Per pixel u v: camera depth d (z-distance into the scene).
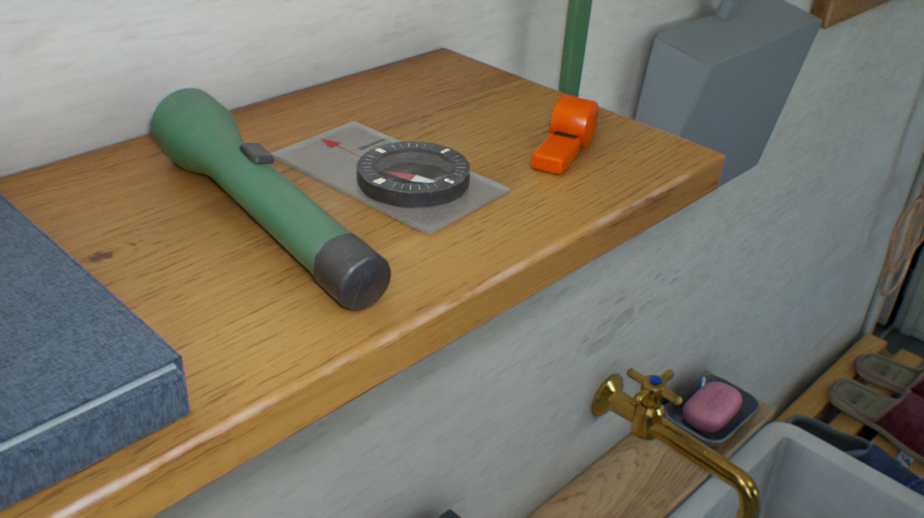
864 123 1.298
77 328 0.291
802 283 1.406
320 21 0.517
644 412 0.980
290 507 0.690
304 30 0.512
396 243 0.382
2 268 0.319
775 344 1.439
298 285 0.352
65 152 0.439
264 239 0.380
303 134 0.471
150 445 0.275
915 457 1.495
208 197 0.410
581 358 0.949
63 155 0.439
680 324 1.110
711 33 0.784
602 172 0.447
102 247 0.370
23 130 0.419
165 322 0.328
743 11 0.836
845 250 1.504
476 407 0.832
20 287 0.310
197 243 0.376
